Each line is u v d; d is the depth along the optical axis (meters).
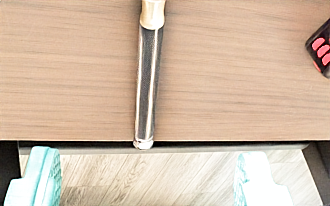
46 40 0.258
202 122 0.362
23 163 1.668
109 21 0.261
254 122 0.384
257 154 0.207
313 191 2.652
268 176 0.195
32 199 0.175
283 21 0.300
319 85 0.370
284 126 0.403
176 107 0.339
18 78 0.274
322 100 0.388
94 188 1.934
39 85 0.283
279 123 0.396
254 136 0.401
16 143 0.444
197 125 0.364
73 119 0.317
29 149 0.459
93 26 0.260
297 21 0.304
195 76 0.318
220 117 0.364
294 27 0.308
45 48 0.262
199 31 0.287
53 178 0.189
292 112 0.389
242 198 0.202
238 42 0.304
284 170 2.316
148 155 1.855
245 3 0.279
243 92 0.348
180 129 0.361
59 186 0.214
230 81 0.333
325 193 0.591
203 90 0.332
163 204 2.221
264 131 0.399
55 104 0.300
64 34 0.259
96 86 0.298
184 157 1.943
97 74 0.290
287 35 0.312
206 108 0.350
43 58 0.268
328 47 0.305
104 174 1.873
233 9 0.280
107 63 0.286
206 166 2.054
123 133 0.345
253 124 0.386
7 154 0.434
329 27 0.306
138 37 0.276
